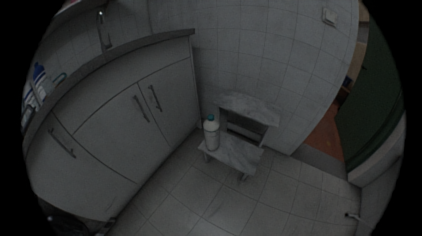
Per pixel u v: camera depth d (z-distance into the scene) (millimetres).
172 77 596
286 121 716
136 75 406
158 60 468
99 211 327
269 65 549
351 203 361
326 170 724
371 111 375
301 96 544
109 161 402
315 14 207
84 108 244
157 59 460
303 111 591
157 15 617
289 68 491
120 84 357
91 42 365
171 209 643
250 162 646
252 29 455
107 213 384
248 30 470
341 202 439
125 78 366
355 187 451
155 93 500
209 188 764
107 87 309
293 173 781
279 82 580
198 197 716
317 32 268
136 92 442
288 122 711
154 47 412
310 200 582
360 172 408
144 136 578
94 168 323
